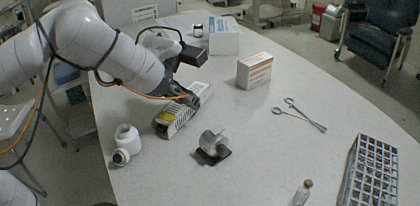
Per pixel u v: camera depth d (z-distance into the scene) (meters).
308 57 2.404
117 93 0.616
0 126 0.930
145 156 0.446
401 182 0.351
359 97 0.583
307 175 0.399
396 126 0.483
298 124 0.505
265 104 0.563
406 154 0.406
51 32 0.256
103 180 1.247
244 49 0.805
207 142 0.411
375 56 1.896
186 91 0.476
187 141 0.476
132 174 0.412
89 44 0.249
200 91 0.550
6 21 1.977
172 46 0.380
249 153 0.447
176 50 0.385
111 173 0.411
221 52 0.762
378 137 0.458
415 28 2.140
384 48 1.762
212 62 0.731
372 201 0.304
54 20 0.249
